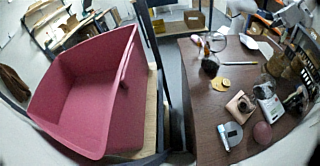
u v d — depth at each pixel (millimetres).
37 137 153
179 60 1453
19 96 542
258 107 209
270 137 110
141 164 114
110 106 161
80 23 1476
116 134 164
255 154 135
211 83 318
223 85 294
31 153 54
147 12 319
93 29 1893
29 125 209
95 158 105
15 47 511
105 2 2742
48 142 181
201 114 265
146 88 443
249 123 195
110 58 523
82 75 644
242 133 186
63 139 129
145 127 348
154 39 411
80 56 509
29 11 549
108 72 586
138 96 324
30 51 827
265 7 914
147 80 478
